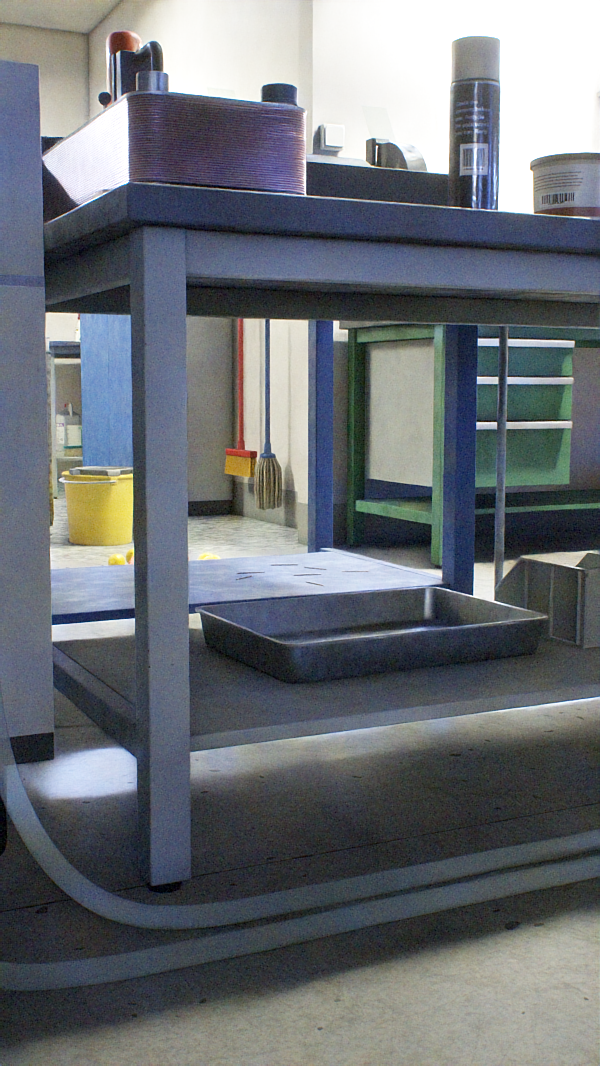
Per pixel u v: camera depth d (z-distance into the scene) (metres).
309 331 3.088
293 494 5.171
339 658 1.683
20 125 1.376
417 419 4.167
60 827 1.619
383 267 1.455
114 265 1.442
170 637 1.373
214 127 1.523
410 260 1.470
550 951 1.262
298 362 4.586
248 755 1.941
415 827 1.621
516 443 4.078
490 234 1.474
